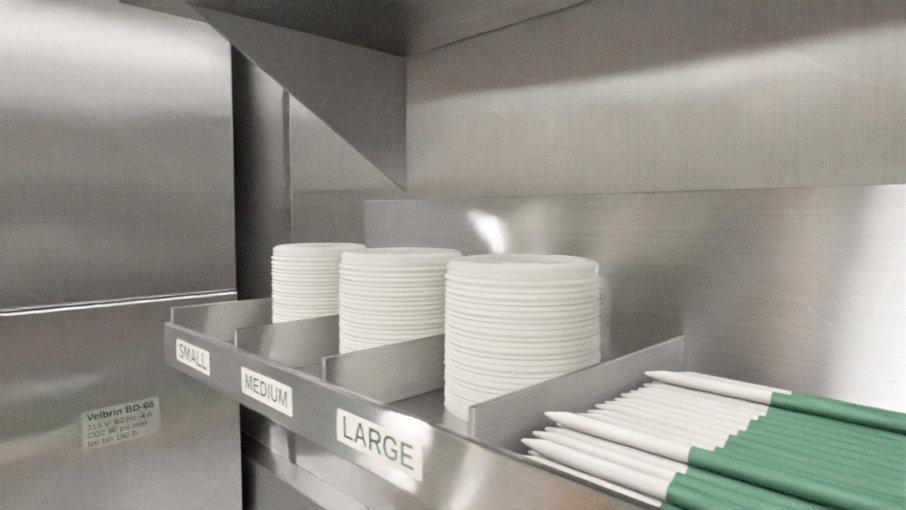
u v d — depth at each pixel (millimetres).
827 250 334
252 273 938
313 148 789
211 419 837
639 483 220
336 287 500
